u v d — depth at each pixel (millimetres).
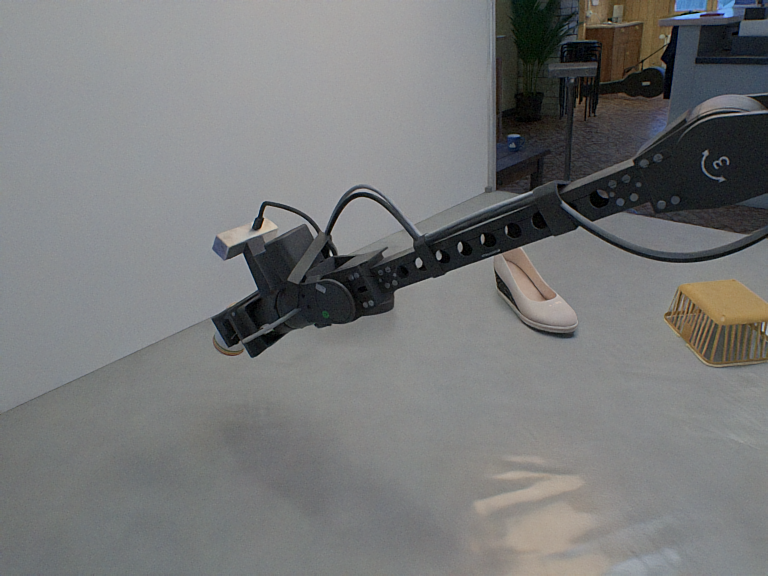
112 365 1045
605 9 8016
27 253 902
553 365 942
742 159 367
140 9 933
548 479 719
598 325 1045
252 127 1147
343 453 791
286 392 930
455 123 1628
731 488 682
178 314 1132
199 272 1143
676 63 3500
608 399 852
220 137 1101
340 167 1349
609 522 653
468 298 1179
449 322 1096
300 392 928
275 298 706
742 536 620
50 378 978
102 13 893
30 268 911
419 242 552
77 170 926
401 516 685
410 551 639
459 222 519
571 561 611
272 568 632
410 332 1073
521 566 611
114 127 952
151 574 635
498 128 5325
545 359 960
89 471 794
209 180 1107
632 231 1439
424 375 945
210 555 653
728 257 1261
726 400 828
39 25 834
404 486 728
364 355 1013
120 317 1045
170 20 974
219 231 1153
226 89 1084
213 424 869
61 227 930
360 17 1277
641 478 708
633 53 8110
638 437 774
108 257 1000
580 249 1362
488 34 1624
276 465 779
